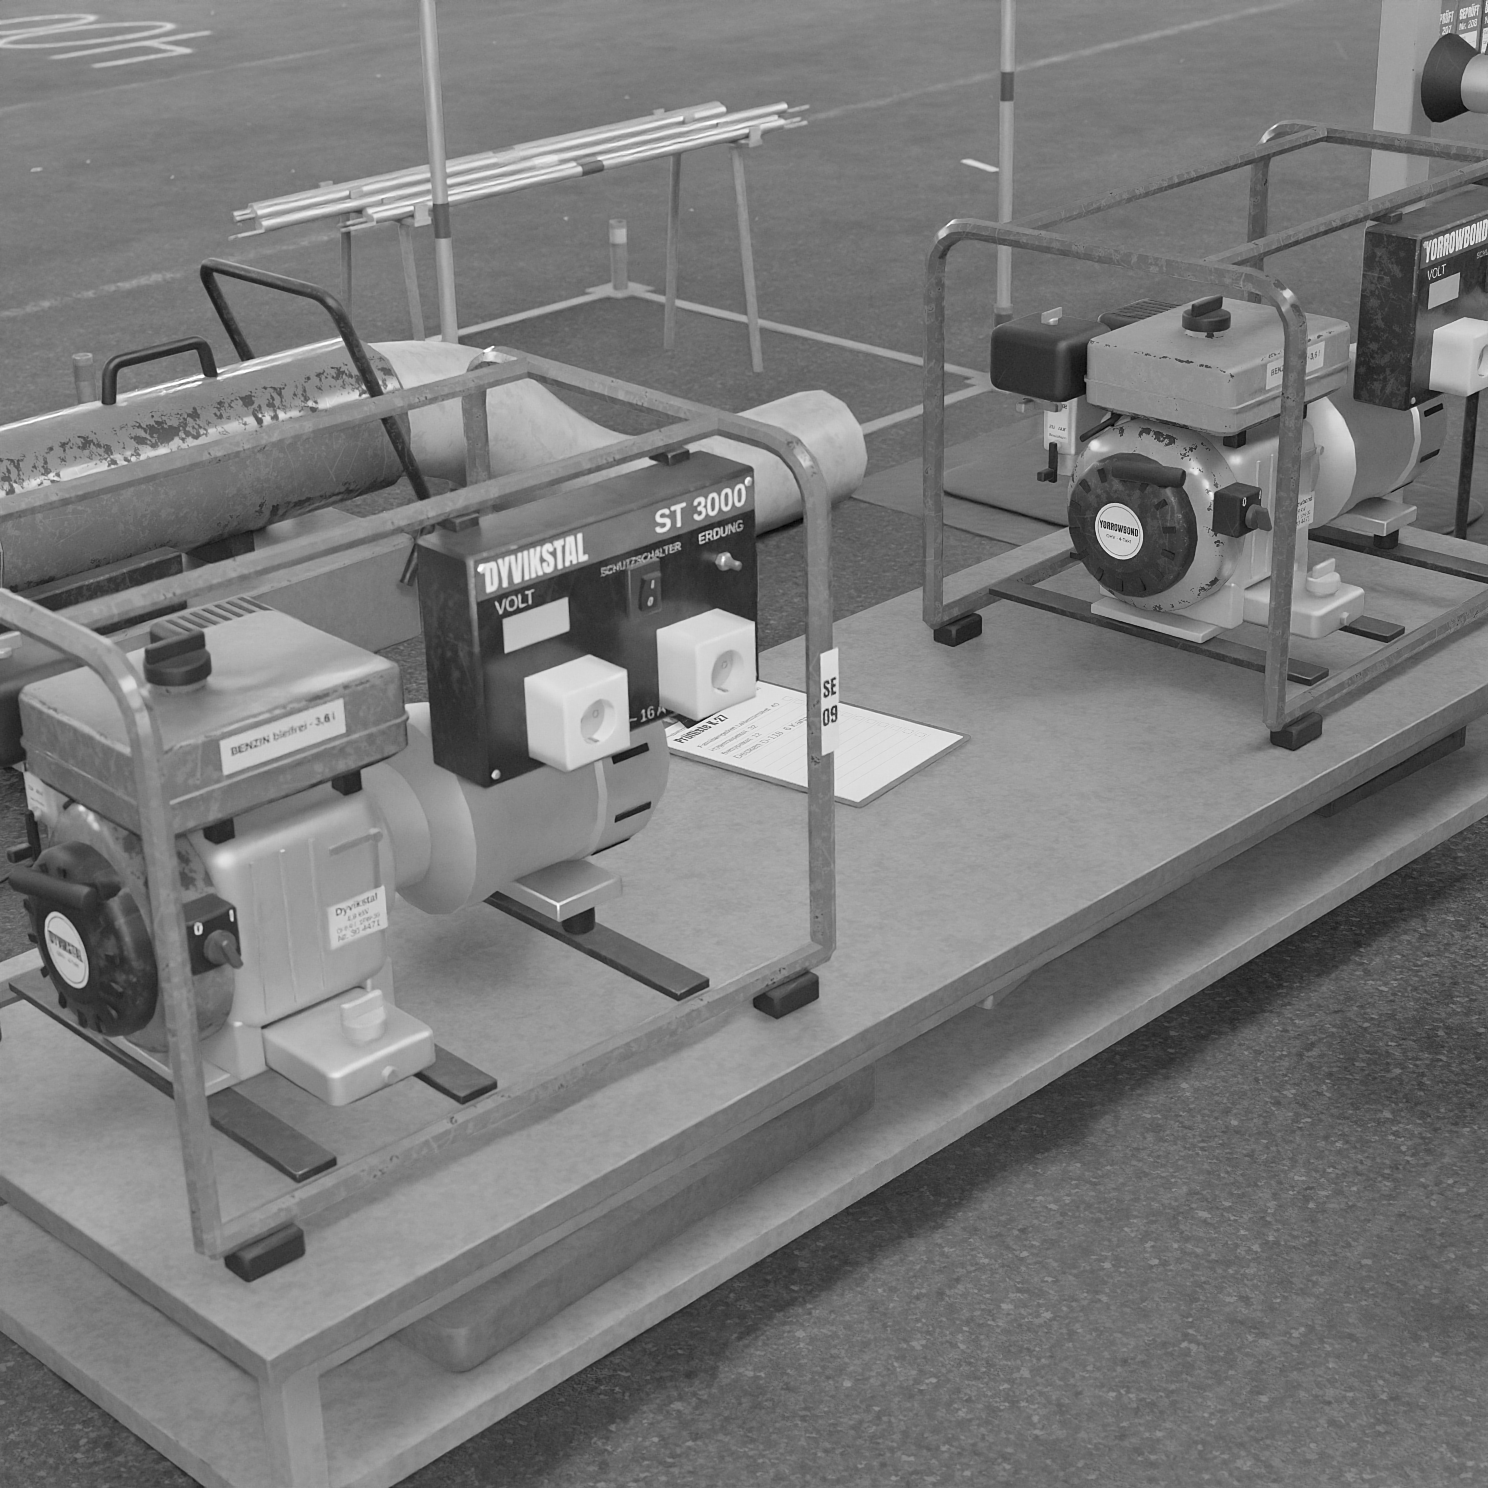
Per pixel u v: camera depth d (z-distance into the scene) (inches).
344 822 91.88
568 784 99.51
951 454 213.25
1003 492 202.33
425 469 171.43
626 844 114.60
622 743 92.20
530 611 90.33
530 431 174.71
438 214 182.22
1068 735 123.72
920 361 236.70
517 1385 95.71
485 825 96.87
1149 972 121.27
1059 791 118.34
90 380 221.14
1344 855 131.31
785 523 197.95
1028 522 198.49
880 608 138.64
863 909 108.76
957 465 210.75
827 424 197.45
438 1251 87.89
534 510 92.00
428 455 169.77
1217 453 124.21
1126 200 128.35
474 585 88.38
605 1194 92.23
